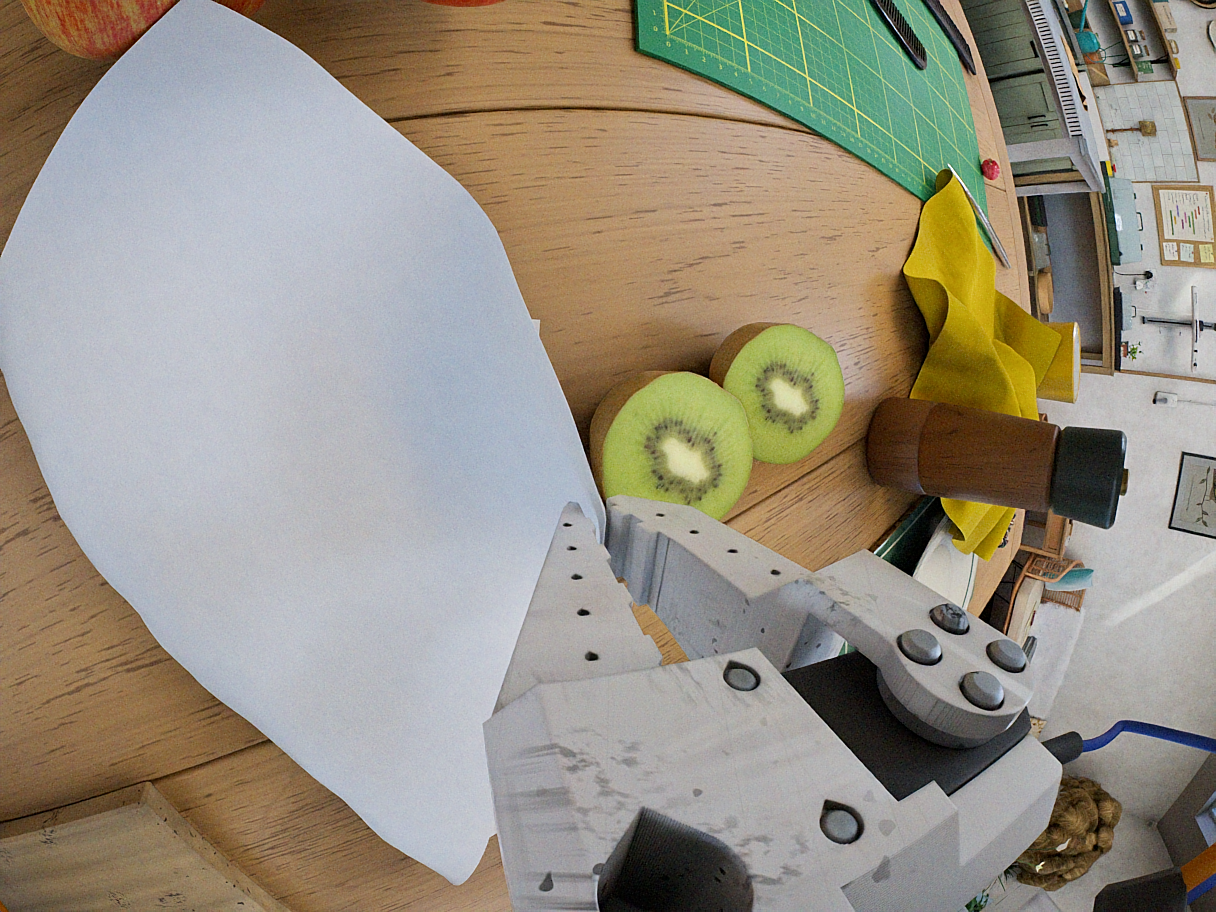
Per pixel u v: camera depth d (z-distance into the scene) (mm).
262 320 111
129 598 85
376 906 152
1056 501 178
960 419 225
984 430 211
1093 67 1324
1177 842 1309
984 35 1549
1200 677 1576
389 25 111
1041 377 349
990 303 365
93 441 77
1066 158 1579
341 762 109
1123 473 153
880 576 65
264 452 114
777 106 197
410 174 110
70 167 58
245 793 122
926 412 244
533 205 150
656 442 145
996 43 1521
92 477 77
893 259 270
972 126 350
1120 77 1213
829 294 236
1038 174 1848
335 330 123
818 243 227
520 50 136
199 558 95
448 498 149
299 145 98
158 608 87
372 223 115
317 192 107
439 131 129
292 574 115
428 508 146
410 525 143
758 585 78
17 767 67
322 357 123
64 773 80
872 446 266
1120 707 2240
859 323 254
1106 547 2343
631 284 174
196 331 98
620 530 106
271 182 100
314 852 136
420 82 122
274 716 100
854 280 247
